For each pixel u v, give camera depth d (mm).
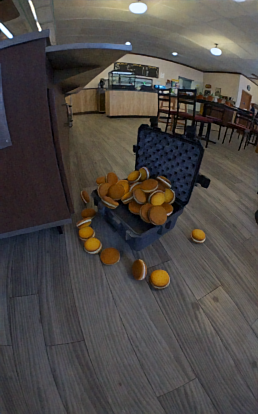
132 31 2389
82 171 1291
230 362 289
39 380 230
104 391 245
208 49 2783
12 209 513
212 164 1592
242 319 415
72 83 992
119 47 302
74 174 1247
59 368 288
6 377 188
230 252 684
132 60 4574
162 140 702
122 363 332
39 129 391
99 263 637
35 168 464
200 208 955
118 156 1576
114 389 254
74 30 2038
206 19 1235
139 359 345
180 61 4823
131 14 1514
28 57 228
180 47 3200
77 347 362
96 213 883
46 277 557
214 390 215
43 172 486
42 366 277
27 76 268
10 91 272
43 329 388
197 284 564
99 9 1252
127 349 373
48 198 556
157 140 731
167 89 1929
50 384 230
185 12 1187
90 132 2528
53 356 318
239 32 1235
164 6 1111
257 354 277
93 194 802
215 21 1197
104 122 3460
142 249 700
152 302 512
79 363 317
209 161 1659
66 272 588
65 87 1199
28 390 182
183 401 204
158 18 1610
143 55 4494
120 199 793
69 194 608
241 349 318
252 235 771
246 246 709
